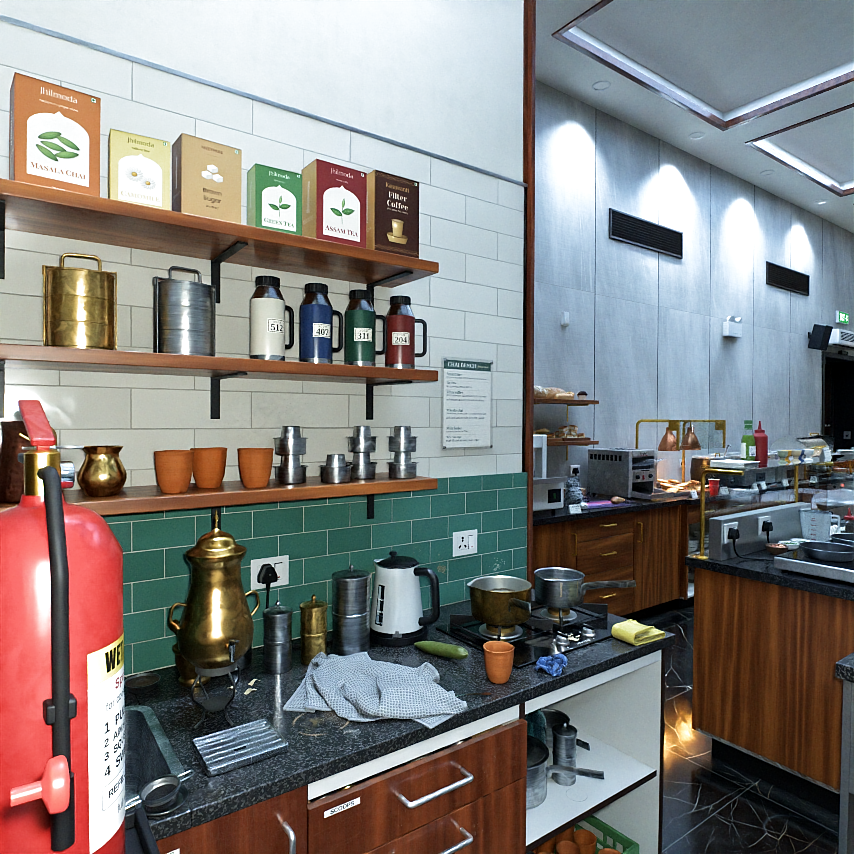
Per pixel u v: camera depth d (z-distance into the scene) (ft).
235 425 5.251
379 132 6.091
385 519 6.138
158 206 4.279
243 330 5.281
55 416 4.456
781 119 17.196
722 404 20.877
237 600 3.975
